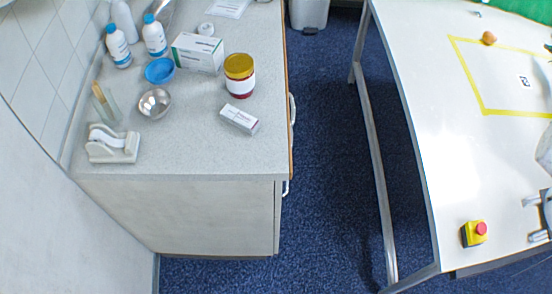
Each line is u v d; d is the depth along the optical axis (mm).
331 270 1549
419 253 1574
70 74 808
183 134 853
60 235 746
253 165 811
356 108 2014
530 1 1407
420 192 1744
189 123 869
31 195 630
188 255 1522
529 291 1386
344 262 1567
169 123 869
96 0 907
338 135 1920
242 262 1569
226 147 835
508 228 896
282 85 931
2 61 491
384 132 1932
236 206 973
